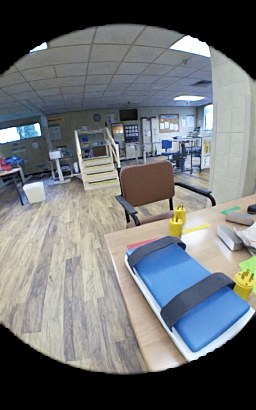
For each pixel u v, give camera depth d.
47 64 2.182
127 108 6.875
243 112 1.061
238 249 0.386
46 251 1.616
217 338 0.178
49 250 1.629
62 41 1.609
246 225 0.479
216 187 1.523
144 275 0.292
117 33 1.633
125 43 1.923
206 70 2.990
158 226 0.540
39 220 2.349
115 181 3.686
